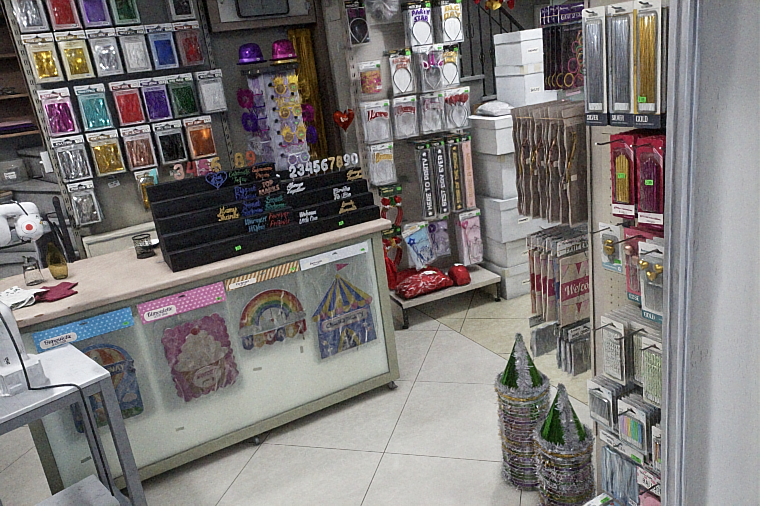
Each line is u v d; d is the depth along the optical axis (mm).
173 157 3588
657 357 1520
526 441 2275
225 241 2614
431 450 2647
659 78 1353
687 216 914
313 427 2926
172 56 3467
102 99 3352
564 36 1716
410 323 3902
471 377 3180
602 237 1682
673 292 956
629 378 1705
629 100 1443
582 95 5340
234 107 3893
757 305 883
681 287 938
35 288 2572
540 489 2227
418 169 3806
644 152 1414
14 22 3194
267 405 2835
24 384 1975
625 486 1855
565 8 1697
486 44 5952
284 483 2562
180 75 3514
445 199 3873
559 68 1753
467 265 4268
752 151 833
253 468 2685
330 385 2976
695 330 980
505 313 3868
